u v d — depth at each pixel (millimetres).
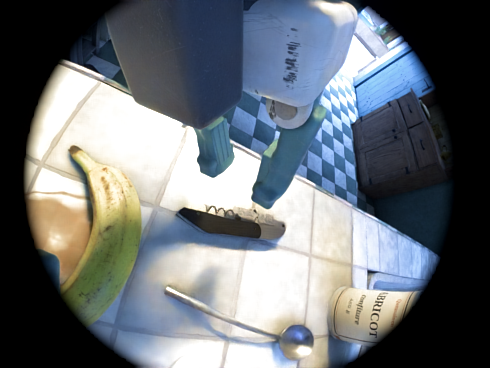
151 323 134
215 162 126
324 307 226
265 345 173
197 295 159
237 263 187
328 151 1937
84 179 141
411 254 417
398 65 2336
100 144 155
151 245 153
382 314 171
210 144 117
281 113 72
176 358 133
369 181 1908
